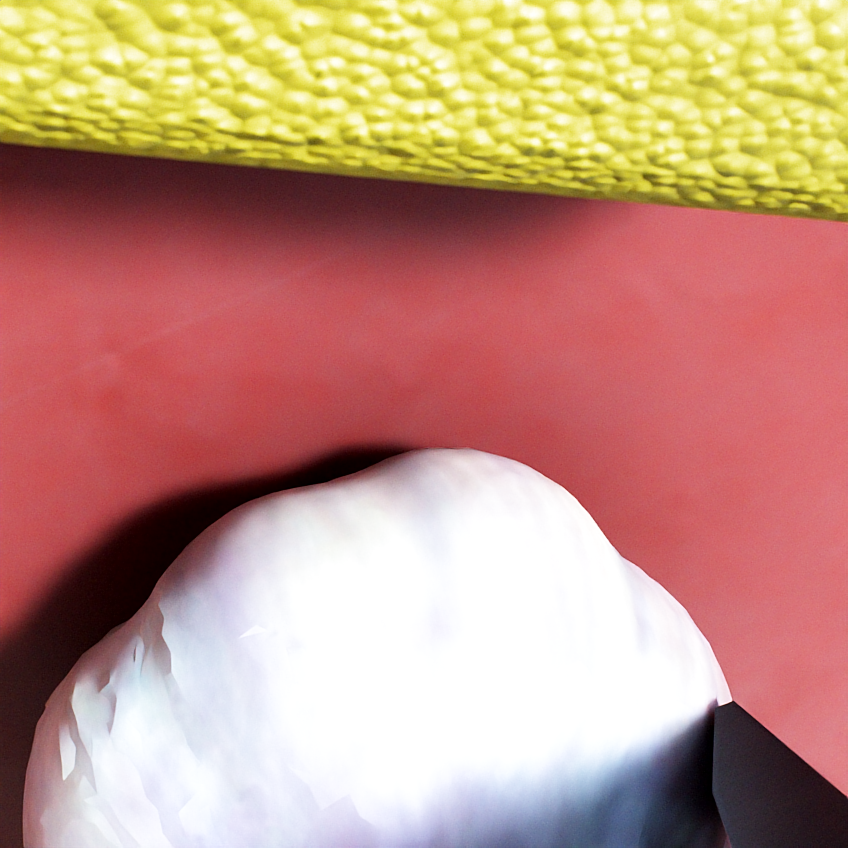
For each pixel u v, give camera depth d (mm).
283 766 151
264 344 170
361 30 97
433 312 171
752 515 193
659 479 188
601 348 177
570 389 179
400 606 154
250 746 152
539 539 159
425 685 152
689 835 163
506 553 158
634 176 109
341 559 156
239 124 101
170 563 182
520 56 100
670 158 107
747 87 104
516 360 176
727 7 100
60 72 97
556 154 106
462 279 170
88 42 96
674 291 175
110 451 173
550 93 102
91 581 181
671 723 162
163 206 160
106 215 159
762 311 179
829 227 175
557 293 173
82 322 165
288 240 164
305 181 161
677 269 174
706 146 107
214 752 153
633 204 169
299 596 154
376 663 152
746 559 196
